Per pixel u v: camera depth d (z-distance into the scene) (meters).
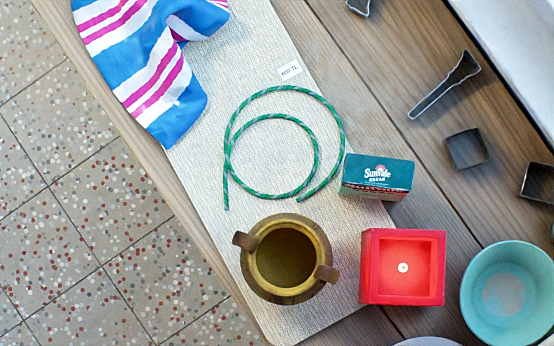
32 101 2.560
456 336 1.754
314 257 1.723
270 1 1.802
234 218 1.767
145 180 2.542
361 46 1.795
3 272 2.527
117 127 1.786
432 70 1.791
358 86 1.789
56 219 2.536
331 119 1.780
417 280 1.672
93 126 2.554
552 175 1.775
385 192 1.647
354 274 1.758
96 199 2.540
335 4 1.801
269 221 1.685
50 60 2.568
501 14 1.625
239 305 1.761
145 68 1.776
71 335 2.513
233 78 1.786
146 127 1.770
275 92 1.784
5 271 2.527
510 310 1.750
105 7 1.790
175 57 1.728
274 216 1.689
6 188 2.543
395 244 1.677
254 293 1.757
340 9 1.800
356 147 1.781
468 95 1.787
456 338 1.754
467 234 1.768
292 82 1.785
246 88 1.785
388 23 1.798
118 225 2.534
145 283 2.523
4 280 2.525
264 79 1.786
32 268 2.527
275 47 1.790
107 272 2.525
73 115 2.556
